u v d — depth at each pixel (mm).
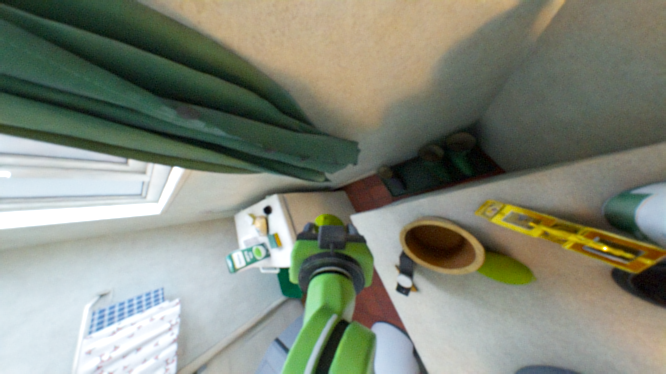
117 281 961
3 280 744
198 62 176
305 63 250
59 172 452
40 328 742
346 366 69
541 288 232
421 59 301
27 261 807
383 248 382
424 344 317
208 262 1322
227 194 839
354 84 319
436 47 283
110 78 106
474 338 273
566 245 179
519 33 300
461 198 296
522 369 235
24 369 676
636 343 186
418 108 476
